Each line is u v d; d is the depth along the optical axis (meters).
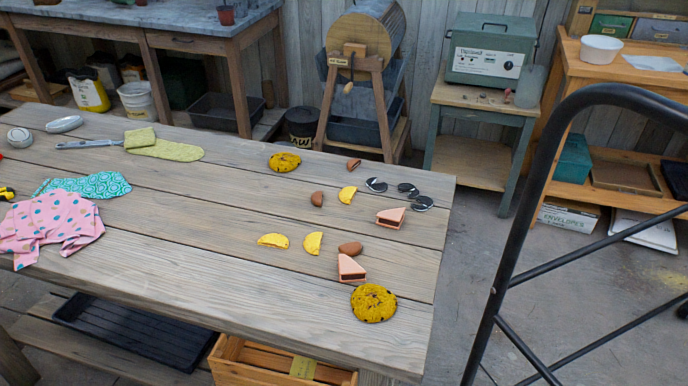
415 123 2.709
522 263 2.031
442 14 2.293
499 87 2.044
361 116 2.199
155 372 1.350
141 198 1.044
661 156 2.336
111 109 2.783
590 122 2.395
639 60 1.768
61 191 1.029
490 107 1.943
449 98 2.002
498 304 0.908
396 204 1.036
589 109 2.356
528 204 0.747
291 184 1.095
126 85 2.626
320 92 2.777
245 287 0.832
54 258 0.886
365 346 0.734
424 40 2.399
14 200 1.033
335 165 1.164
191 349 1.410
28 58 2.514
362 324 0.769
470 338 1.710
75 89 2.635
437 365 1.617
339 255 0.866
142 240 0.930
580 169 2.073
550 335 1.725
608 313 1.812
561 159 2.081
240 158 1.186
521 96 2.027
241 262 0.883
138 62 2.744
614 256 2.073
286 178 1.115
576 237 2.175
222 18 2.015
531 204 0.745
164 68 2.860
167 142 1.235
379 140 2.242
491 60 1.983
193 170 1.139
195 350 1.408
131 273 0.856
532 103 1.970
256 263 0.881
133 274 0.854
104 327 1.472
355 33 1.955
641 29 1.912
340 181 1.107
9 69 2.960
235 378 1.199
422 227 0.972
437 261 0.891
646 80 1.654
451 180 1.116
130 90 2.655
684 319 1.792
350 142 2.307
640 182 2.136
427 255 0.904
